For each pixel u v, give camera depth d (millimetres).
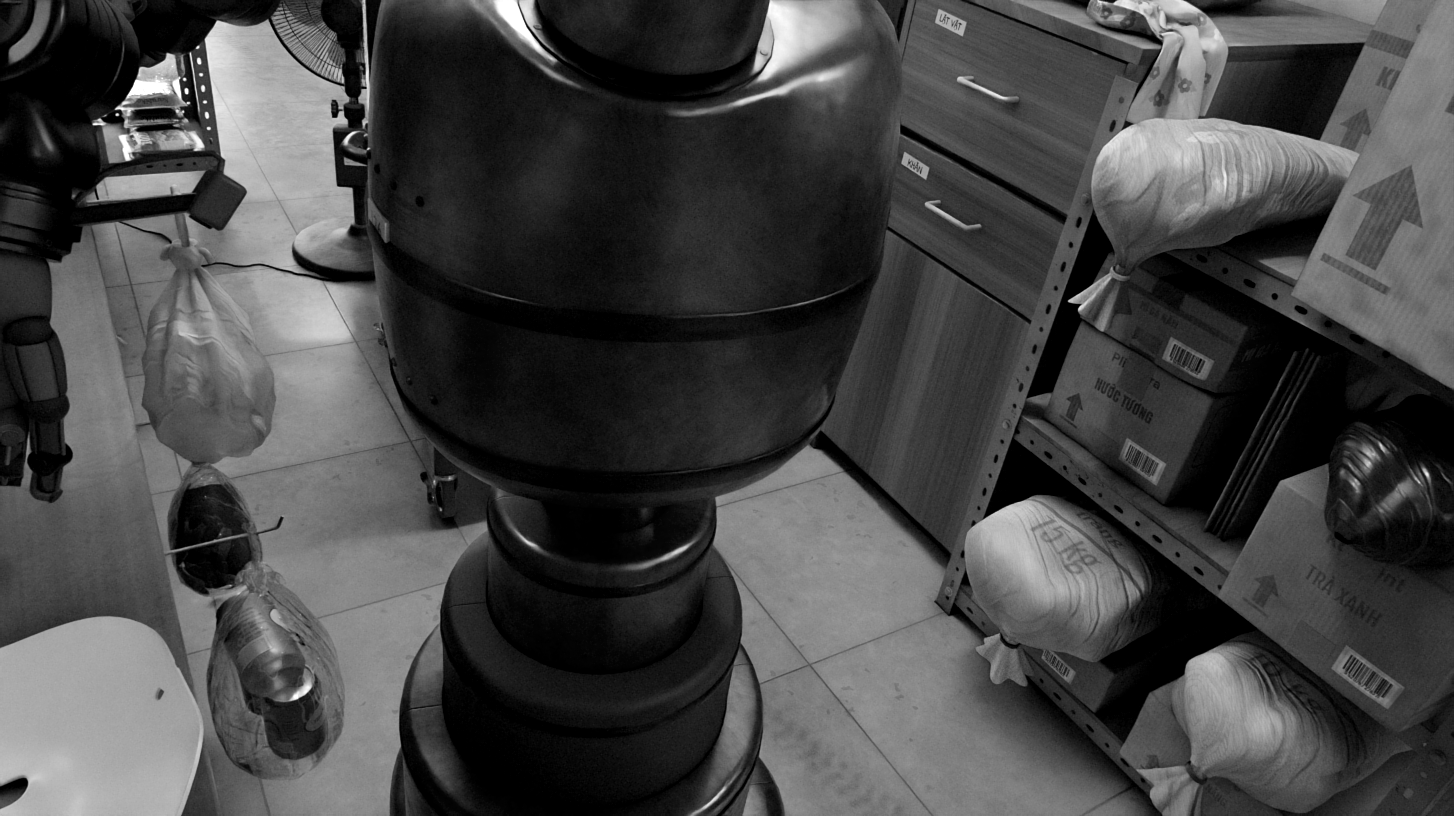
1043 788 1690
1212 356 1451
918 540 2188
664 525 938
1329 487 1211
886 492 2297
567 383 683
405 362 746
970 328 1906
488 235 635
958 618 2003
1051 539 1670
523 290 647
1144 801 1695
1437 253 1090
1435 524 1120
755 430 753
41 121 455
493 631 981
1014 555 1658
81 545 538
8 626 489
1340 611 1260
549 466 732
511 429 715
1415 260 1112
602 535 916
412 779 1033
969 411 1950
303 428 2236
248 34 4534
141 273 2697
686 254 640
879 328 2133
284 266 2828
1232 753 1402
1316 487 1298
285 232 2998
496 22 585
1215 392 1467
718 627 1023
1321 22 1901
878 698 1806
